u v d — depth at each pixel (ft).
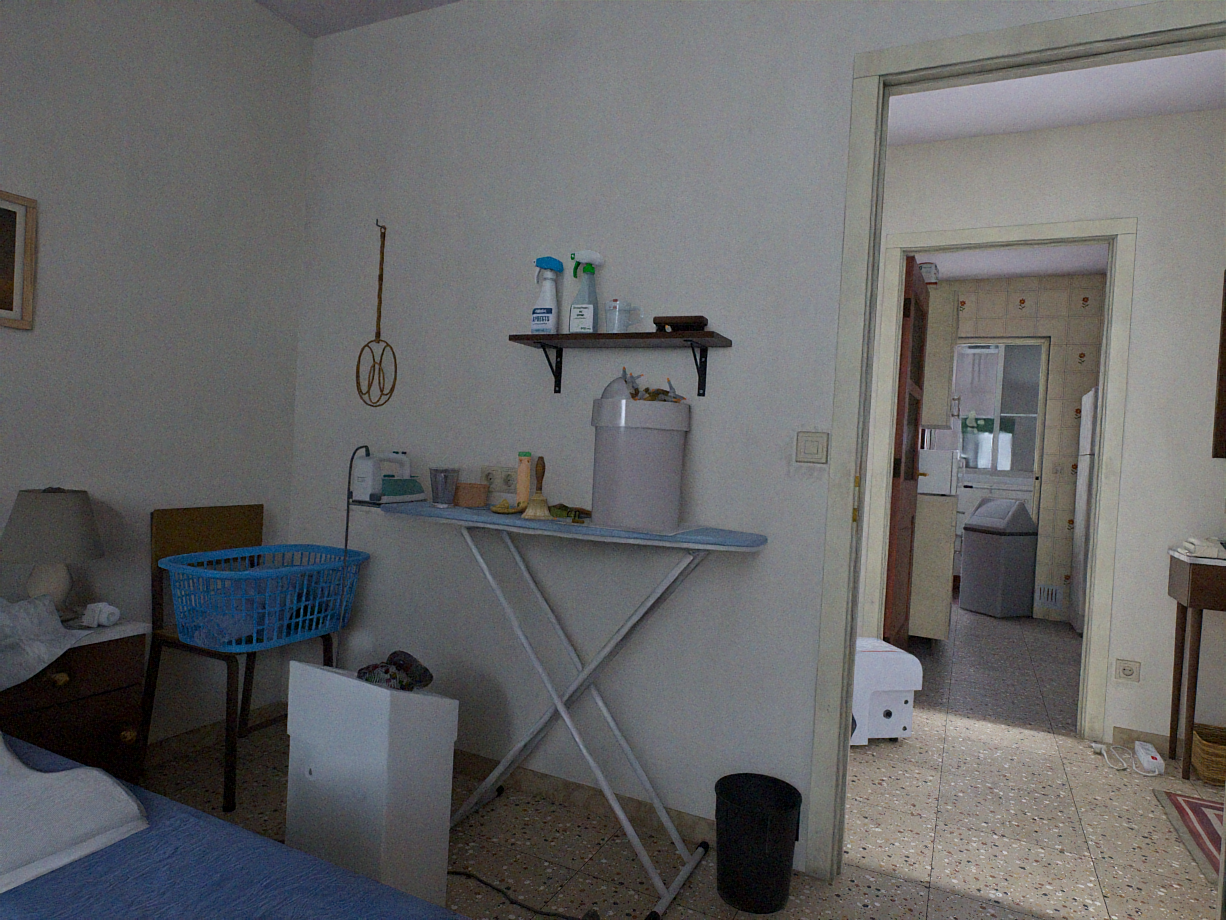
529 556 7.554
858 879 6.278
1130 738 9.688
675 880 5.982
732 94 6.684
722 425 6.693
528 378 7.581
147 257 7.316
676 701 6.856
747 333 6.603
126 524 7.281
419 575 8.159
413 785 5.041
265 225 8.491
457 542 7.943
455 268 7.991
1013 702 11.293
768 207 6.533
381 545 8.397
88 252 6.833
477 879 5.951
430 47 8.167
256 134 8.320
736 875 5.760
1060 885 6.359
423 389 8.161
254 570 7.377
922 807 7.663
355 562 7.602
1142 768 9.014
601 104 7.252
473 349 7.879
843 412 6.203
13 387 6.362
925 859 6.656
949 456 13.770
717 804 5.953
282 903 2.833
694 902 5.829
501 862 6.233
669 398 5.979
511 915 5.543
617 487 5.940
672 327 6.910
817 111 6.359
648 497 5.959
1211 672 9.364
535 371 7.546
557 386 7.414
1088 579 10.037
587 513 6.528
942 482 13.816
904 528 12.266
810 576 6.345
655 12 7.016
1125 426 9.779
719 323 6.715
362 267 8.561
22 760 3.872
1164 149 9.627
